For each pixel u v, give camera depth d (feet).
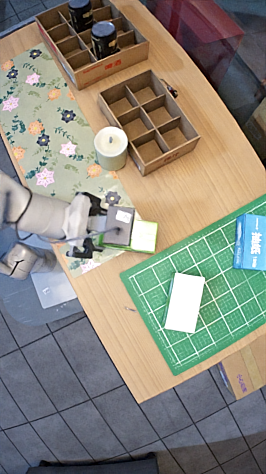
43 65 2.691
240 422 4.671
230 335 2.453
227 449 4.614
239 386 4.115
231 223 2.537
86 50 2.475
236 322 2.462
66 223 1.814
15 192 1.551
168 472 4.577
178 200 2.565
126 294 2.498
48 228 1.766
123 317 2.481
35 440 4.647
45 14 2.486
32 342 4.826
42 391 4.746
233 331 2.456
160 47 2.707
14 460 4.590
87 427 4.684
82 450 4.634
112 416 4.706
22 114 2.641
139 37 2.496
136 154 2.327
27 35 2.738
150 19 2.747
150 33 2.726
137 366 2.443
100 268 2.517
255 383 4.109
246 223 2.337
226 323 2.462
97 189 2.572
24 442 4.639
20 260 2.863
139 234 2.338
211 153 2.602
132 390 2.424
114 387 4.757
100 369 4.786
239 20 5.407
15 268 2.830
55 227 1.791
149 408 4.719
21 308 3.913
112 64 2.512
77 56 2.497
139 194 2.570
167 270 2.504
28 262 2.910
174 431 4.671
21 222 1.617
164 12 3.655
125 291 2.500
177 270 2.504
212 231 2.531
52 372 4.780
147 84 2.603
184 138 2.601
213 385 4.750
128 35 2.532
